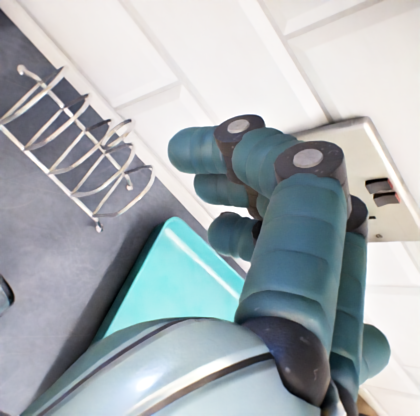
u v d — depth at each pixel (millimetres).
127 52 397
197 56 367
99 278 467
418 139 339
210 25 338
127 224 497
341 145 364
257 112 387
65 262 442
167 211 539
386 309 553
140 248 507
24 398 404
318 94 351
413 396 739
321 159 81
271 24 321
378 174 372
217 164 103
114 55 407
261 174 89
